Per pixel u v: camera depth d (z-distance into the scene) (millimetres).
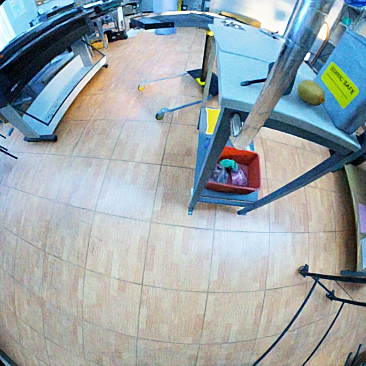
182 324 679
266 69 232
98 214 896
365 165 1276
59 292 662
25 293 584
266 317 694
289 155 1162
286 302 729
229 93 184
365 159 878
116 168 1021
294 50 60
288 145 1204
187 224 914
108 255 809
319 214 977
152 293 747
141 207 934
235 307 730
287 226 935
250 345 610
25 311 515
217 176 731
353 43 87
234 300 748
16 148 1045
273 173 1082
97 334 587
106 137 1115
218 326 678
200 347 613
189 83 1422
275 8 945
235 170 769
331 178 1119
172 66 1558
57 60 1407
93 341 557
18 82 541
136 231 878
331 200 1031
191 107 1276
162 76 1457
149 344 605
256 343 613
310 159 1173
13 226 768
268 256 856
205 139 858
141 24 547
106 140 1104
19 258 685
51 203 887
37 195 895
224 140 278
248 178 775
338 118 178
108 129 1145
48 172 974
